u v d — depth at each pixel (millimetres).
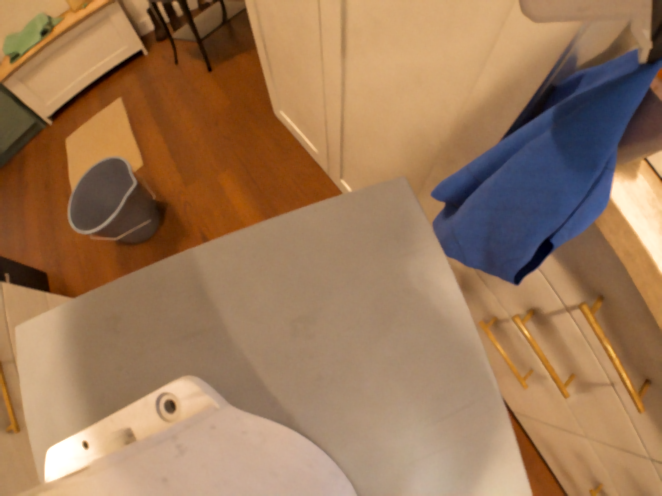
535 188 229
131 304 151
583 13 102
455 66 304
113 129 1177
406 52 356
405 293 152
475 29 242
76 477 60
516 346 539
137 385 136
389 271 156
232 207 1025
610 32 191
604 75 154
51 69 1014
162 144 1131
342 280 155
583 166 178
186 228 1004
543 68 204
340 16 399
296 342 145
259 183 1053
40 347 140
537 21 127
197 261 158
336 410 135
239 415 127
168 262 158
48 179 1113
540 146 208
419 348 144
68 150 1157
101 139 1161
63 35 923
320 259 158
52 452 112
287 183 1051
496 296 516
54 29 899
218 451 92
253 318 149
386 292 153
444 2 246
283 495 85
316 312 150
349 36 431
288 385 139
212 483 73
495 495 117
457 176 332
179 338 145
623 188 192
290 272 156
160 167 1092
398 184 172
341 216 166
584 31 157
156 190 1058
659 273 170
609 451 364
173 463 72
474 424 130
